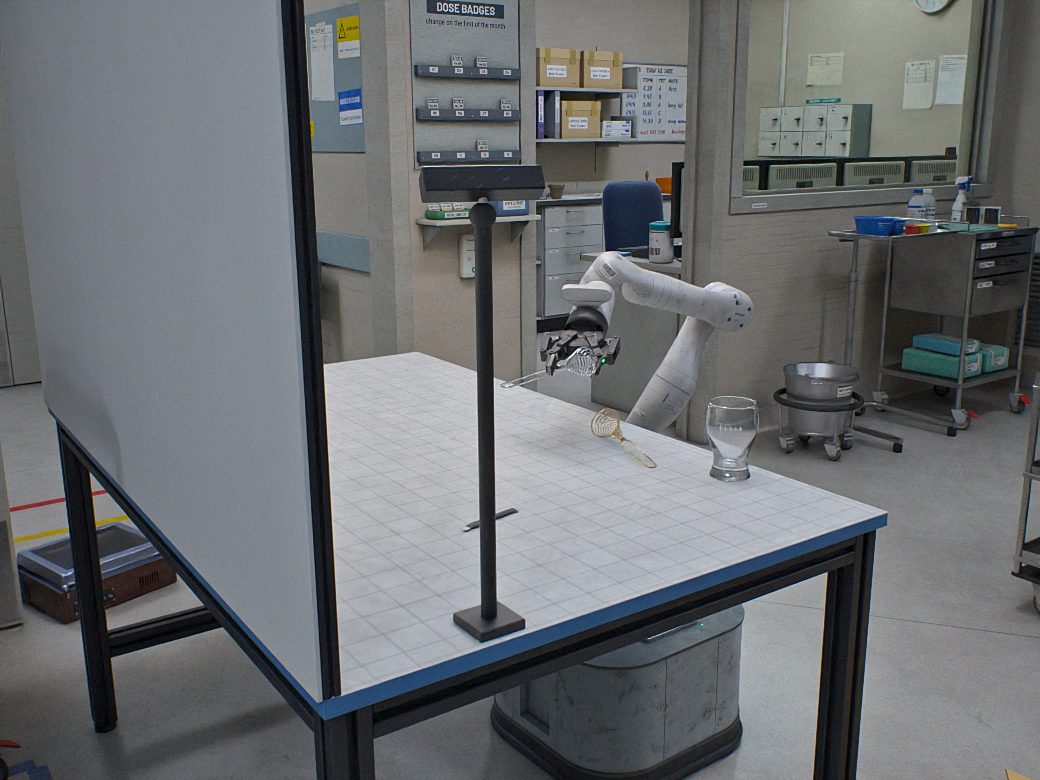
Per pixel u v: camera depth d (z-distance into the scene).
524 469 1.666
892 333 5.033
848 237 4.251
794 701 2.373
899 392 5.161
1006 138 5.238
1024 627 2.722
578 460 1.710
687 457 1.722
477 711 2.341
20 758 2.175
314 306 0.895
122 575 2.889
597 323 1.777
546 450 1.767
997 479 3.898
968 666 2.524
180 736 2.251
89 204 1.495
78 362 1.739
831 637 1.514
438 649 1.079
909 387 5.206
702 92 4.072
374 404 2.083
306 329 0.895
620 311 4.819
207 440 1.160
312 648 0.966
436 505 1.504
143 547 2.952
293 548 0.971
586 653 1.185
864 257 4.785
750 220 4.279
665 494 1.544
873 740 2.217
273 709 2.355
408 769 2.127
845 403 4.133
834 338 4.768
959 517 3.512
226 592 1.183
